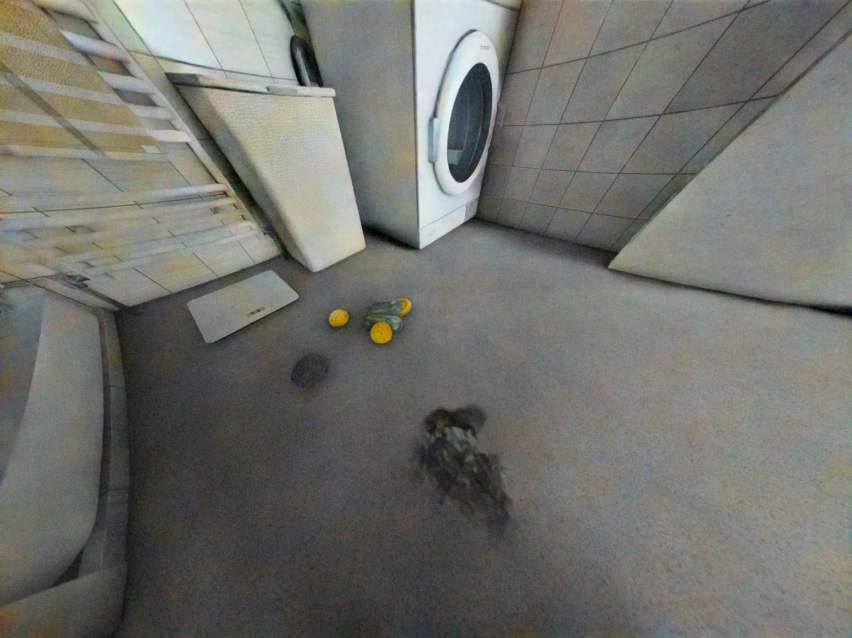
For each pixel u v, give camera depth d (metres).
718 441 0.468
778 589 0.359
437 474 0.420
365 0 0.619
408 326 0.702
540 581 0.341
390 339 0.664
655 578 0.351
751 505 0.410
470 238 1.149
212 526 0.395
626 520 0.385
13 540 0.335
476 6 0.675
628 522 0.383
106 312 0.763
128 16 0.621
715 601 0.346
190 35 0.676
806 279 0.684
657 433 0.472
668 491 0.412
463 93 0.964
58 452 0.415
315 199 0.797
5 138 0.542
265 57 0.777
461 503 0.392
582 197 0.956
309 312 0.765
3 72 0.524
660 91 0.729
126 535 0.401
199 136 0.741
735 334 0.651
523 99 0.919
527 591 0.335
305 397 0.540
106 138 0.594
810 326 0.669
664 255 0.782
